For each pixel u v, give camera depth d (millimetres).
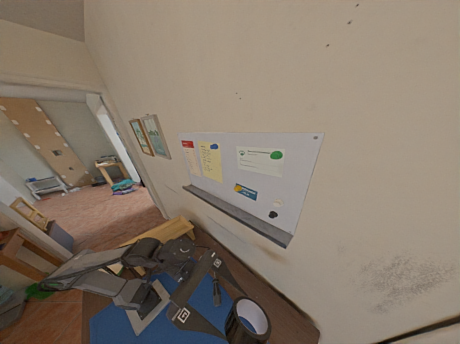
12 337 856
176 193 1036
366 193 216
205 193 610
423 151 160
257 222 414
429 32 128
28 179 2695
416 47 136
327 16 165
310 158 244
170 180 990
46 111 2592
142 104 711
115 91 955
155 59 452
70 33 852
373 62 157
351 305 339
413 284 227
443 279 198
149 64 492
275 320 476
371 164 197
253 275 621
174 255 289
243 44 245
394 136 171
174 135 609
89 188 3072
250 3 212
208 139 432
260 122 289
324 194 263
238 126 335
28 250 1069
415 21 130
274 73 231
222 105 341
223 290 567
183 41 337
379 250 240
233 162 397
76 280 364
